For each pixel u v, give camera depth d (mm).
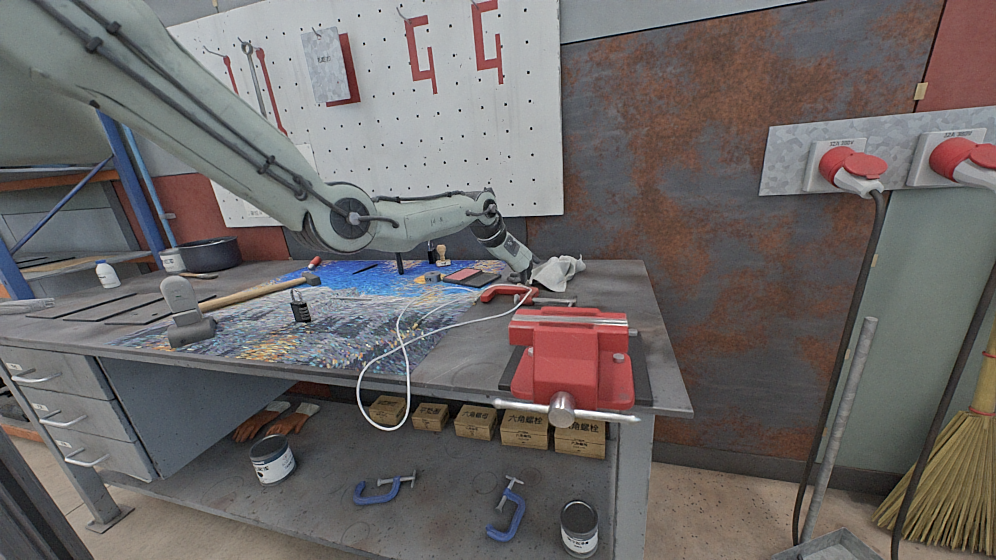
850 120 872
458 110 1105
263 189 374
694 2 880
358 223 437
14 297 1282
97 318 963
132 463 1061
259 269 1387
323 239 422
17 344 993
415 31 1060
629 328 680
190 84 311
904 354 1022
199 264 1366
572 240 1172
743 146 955
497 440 1305
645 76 961
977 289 924
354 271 1240
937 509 994
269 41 1197
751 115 927
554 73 998
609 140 1039
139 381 1018
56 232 1940
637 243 1118
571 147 1074
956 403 1029
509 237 743
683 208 1048
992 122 806
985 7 754
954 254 912
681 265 1105
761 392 1175
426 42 1062
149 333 850
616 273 995
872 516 1073
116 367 969
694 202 1034
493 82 1049
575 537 879
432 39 1054
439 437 1343
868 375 1067
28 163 376
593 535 885
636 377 512
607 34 951
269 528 1067
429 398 1602
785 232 998
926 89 821
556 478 1130
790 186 952
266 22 1176
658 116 985
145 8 292
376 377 590
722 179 995
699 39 902
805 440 1191
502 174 1137
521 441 1256
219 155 340
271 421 1512
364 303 927
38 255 1885
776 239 1010
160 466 1070
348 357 660
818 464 1203
